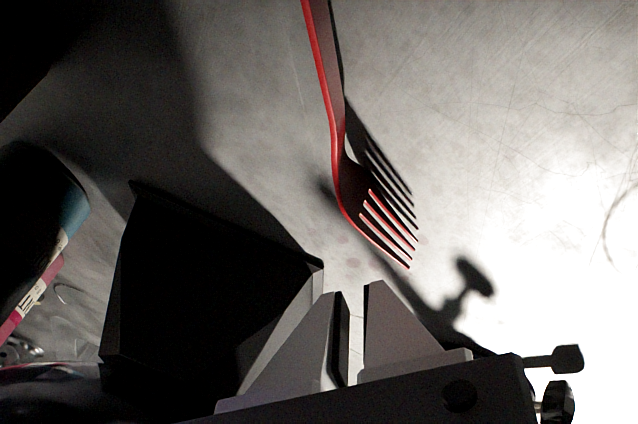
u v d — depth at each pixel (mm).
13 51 217
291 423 95
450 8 162
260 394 121
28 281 318
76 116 274
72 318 581
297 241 300
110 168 304
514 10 156
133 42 218
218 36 201
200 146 260
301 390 118
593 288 247
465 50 172
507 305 282
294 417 96
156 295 300
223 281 306
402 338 128
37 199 309
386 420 90
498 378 90
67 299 532
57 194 317
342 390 97
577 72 165
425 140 209
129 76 236
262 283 309
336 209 264
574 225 219
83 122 276
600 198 203
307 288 320
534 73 171
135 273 300
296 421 95
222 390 308
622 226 210
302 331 141
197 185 288
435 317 317
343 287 325
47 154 315
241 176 269
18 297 316
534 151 196
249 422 97
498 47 168
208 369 298
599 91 168
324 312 146
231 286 306
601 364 297
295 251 310
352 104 206
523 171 205
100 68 238
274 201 277
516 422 84
